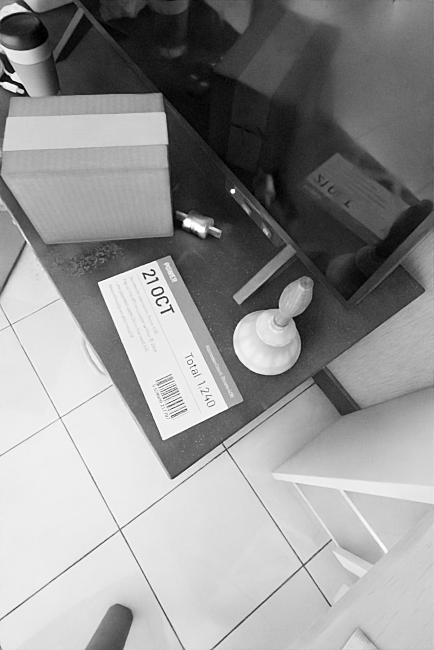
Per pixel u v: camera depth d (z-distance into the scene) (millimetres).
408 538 226
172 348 439
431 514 233
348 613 203
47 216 432
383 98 245
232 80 366
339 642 197
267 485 893
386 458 435
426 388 613
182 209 520
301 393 983
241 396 421
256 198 444
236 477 896
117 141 395
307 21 262
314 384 995
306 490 824
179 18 385
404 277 497
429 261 502
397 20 213
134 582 804
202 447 400
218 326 455
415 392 640
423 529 224
